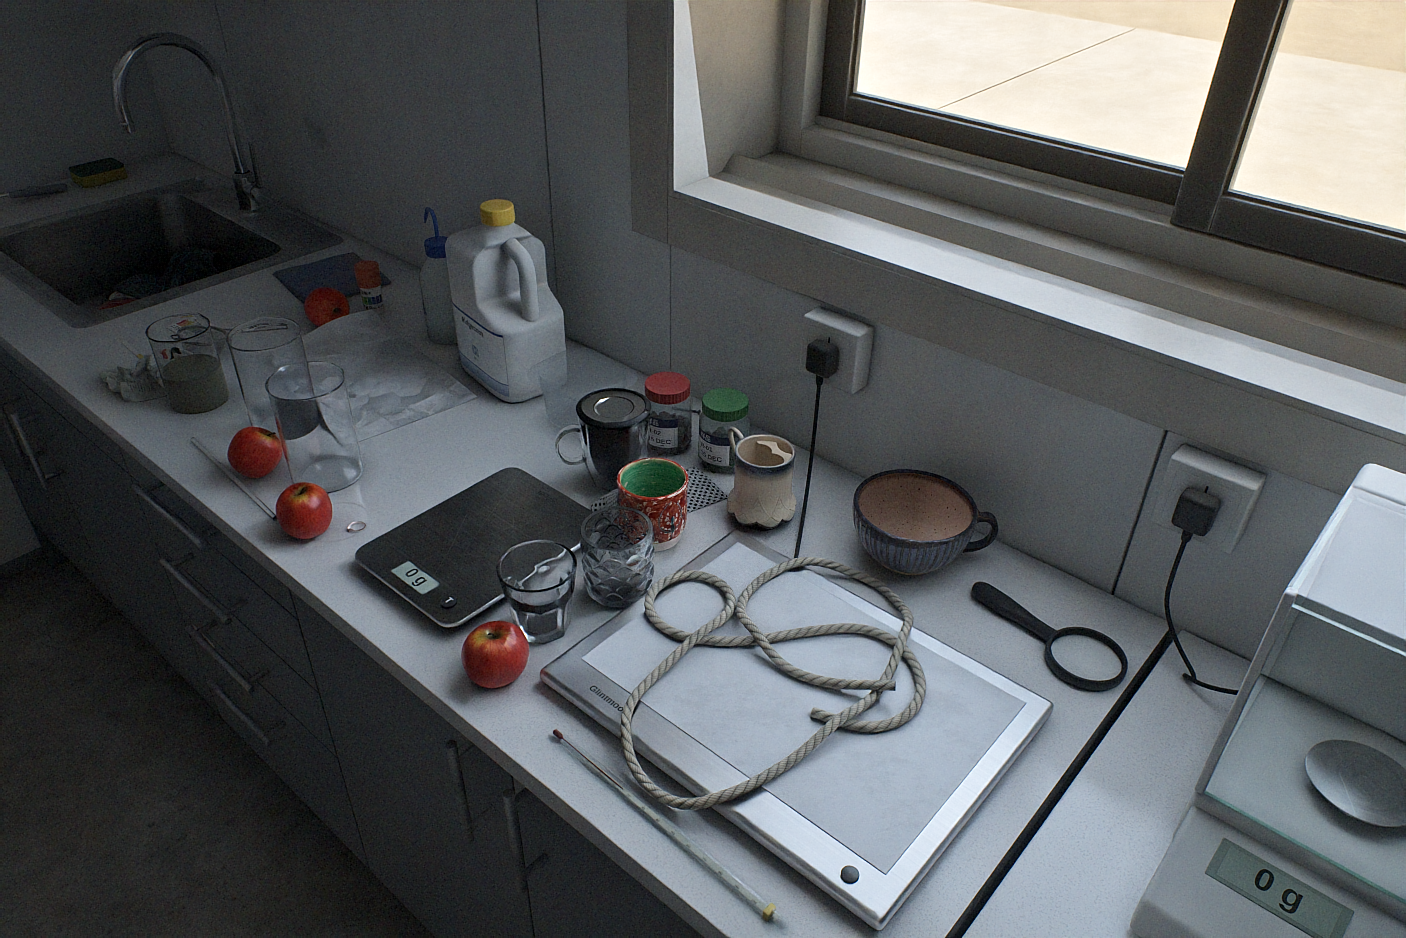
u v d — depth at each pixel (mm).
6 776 2052
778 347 1389
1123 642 1134
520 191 1616
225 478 1359
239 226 2066
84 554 2205
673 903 891
